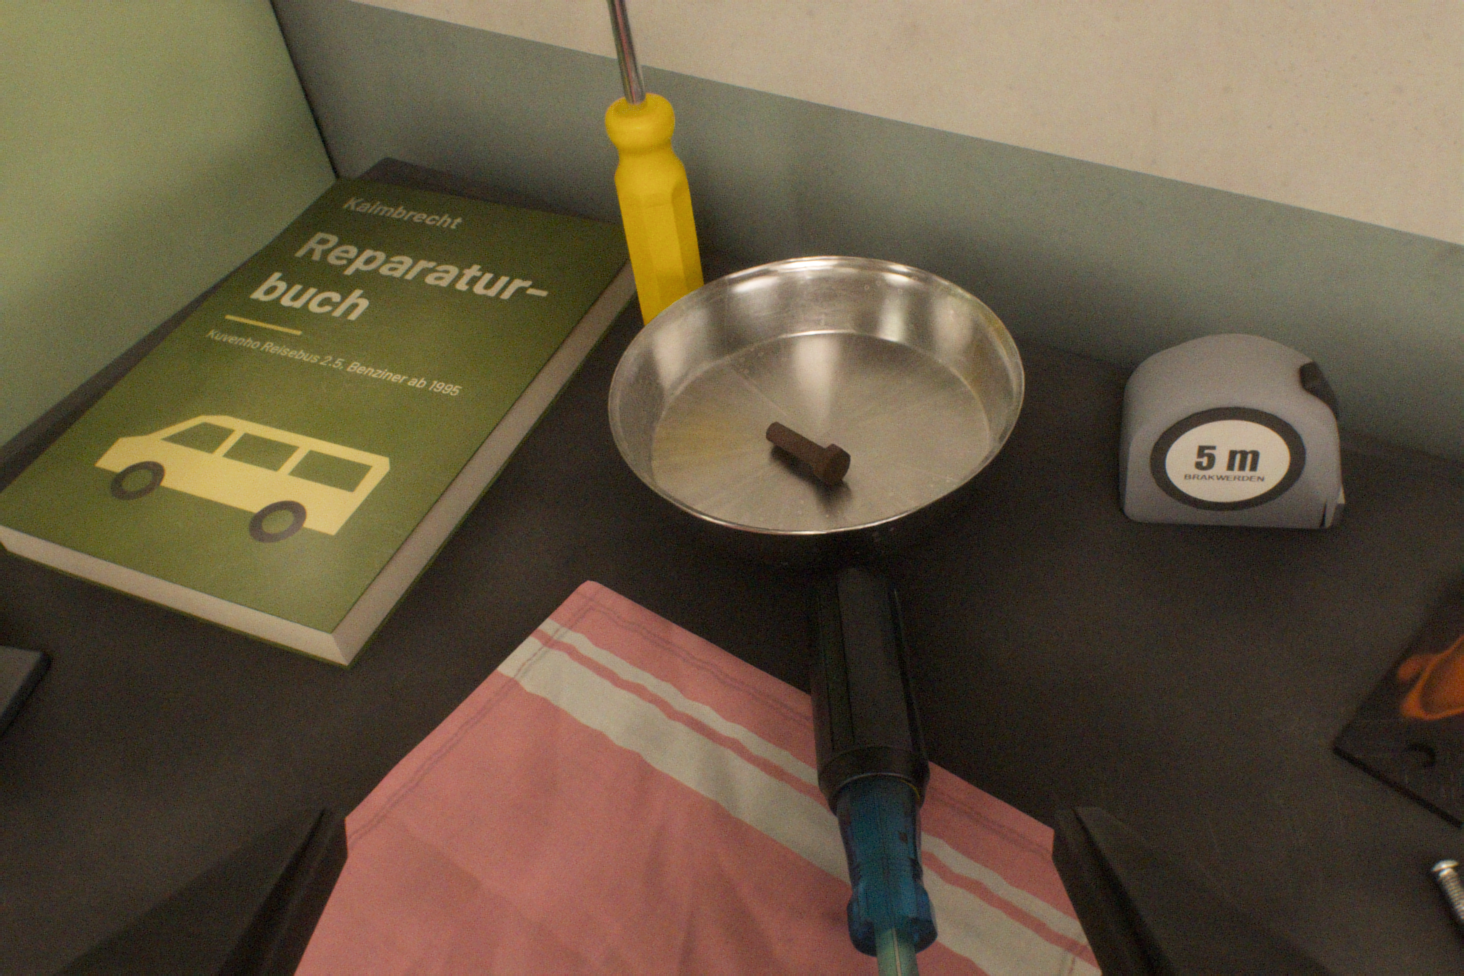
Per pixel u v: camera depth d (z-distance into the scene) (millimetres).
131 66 653
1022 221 542
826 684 399
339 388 537
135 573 483
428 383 533
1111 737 410
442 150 723
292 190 763
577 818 408
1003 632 442
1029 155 520
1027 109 507
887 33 519
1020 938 367
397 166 705
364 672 461
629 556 485
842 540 437
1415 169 440
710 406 520
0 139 607
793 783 409
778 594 464
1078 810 137
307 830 131
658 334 514
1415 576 440
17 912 408
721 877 389
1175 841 383
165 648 479
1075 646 435
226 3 687
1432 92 420
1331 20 423
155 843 421
